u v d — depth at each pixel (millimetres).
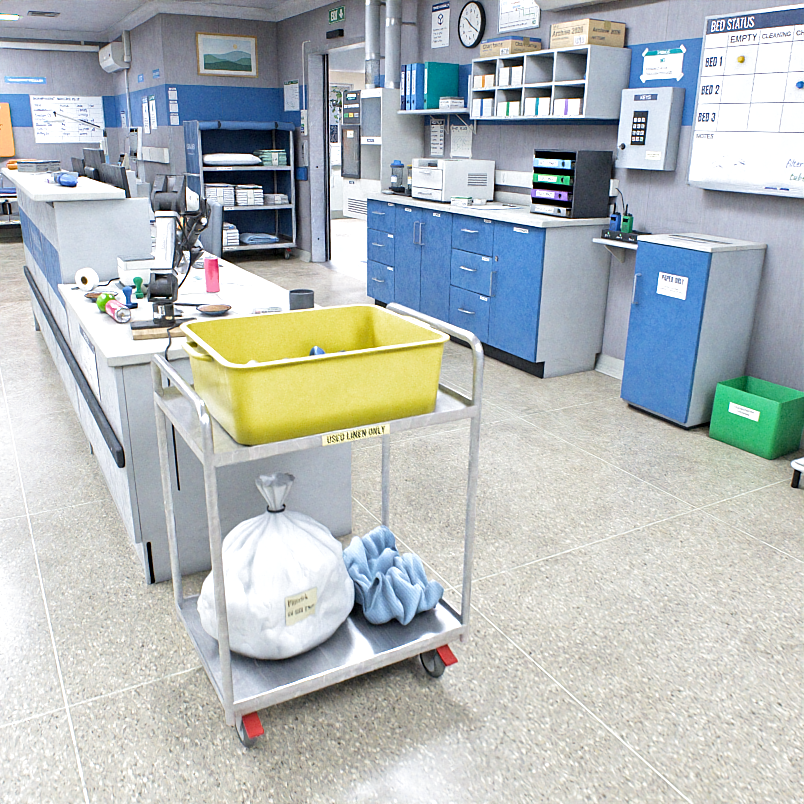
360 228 11284
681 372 3536
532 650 2046
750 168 3470
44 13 8172
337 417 1526
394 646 1787
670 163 3825
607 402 3996
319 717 1794
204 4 7571
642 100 3852
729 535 2660
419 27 5700
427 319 1771
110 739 1709
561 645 2067
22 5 7660
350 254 8797
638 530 2687
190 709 1809
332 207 12289
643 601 2271
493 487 3002
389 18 5599
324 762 1663
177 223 2310
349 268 7869
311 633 1720
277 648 1671
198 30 7697
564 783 1616
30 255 4557
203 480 2295
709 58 3562
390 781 1616
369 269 5899
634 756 1690
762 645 2073
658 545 2589
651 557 2513
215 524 1421
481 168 4982
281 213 8525
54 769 1621
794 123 3247
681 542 2610
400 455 3288
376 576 1791
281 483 1686
